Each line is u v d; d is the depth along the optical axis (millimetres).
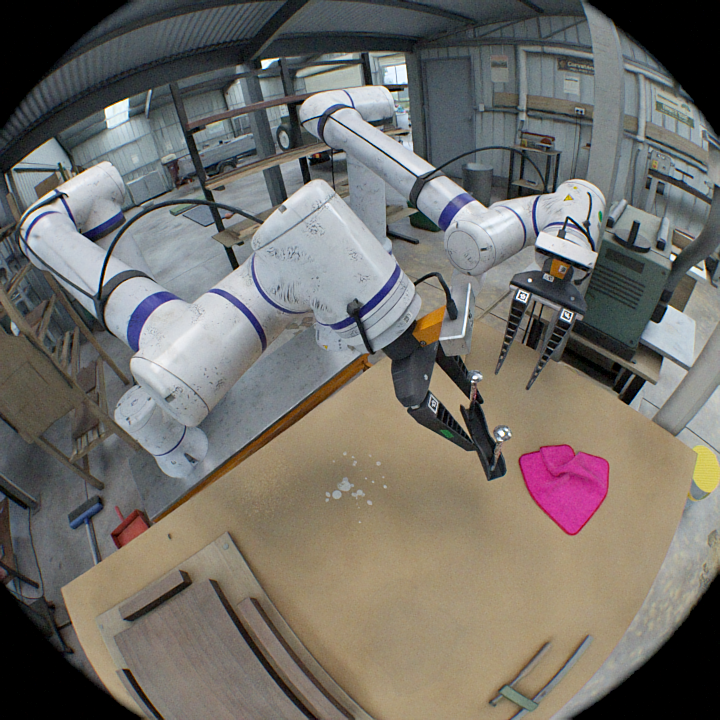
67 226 390
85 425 1444
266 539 583
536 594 427
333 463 696
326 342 1205
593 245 393
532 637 371
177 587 478
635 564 398
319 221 258
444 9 2333
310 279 282
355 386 850
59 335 2720
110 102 1905
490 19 2534
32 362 970
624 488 519
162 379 254
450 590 470
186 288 3196
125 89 1926
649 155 2113
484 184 3446
